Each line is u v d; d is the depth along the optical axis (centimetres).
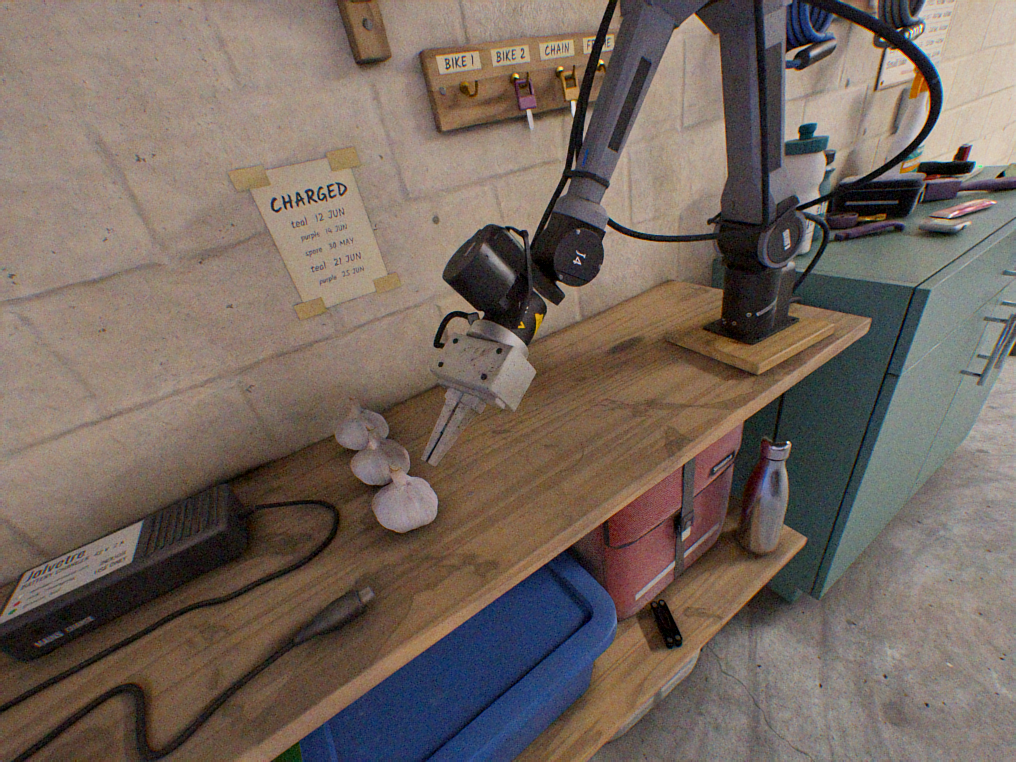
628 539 61.6
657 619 72.4
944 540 119.0
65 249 37.3
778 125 42.9
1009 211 80.6
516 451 46.9
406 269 54.2
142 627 36.2
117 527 47.4
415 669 55.3
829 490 88.1
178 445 47.7
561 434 48.0
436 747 47.7
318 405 54.6
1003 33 121.9
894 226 83.5
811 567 100.7
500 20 49.3
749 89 40.9
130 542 38.6
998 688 90.3
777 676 99.2
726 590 76.0
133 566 36.1
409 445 51.5
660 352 59.5
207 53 37.5
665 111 67.1
